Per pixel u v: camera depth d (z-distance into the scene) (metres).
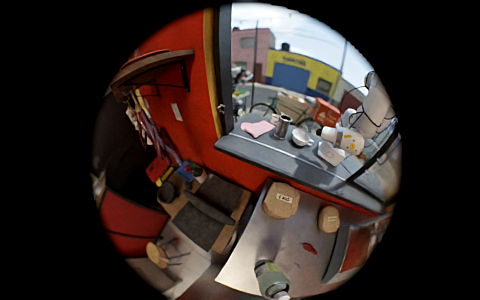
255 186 0.647
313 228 0.298
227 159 0.536
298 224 0.321
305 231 0.296
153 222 0.617
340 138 0.193
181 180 0.760
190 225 0.416
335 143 0.216
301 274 0.163
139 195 0.734
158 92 0.321
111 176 0.304
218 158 0.580
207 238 0.384
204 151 0.602
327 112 1.039
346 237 0.173
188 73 0.208
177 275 0.418
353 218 0.268
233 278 0.179
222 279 0.171
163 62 0.100
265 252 0.257
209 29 0.080
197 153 0.692
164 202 0.514
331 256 0.178
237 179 0.697
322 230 0.264
